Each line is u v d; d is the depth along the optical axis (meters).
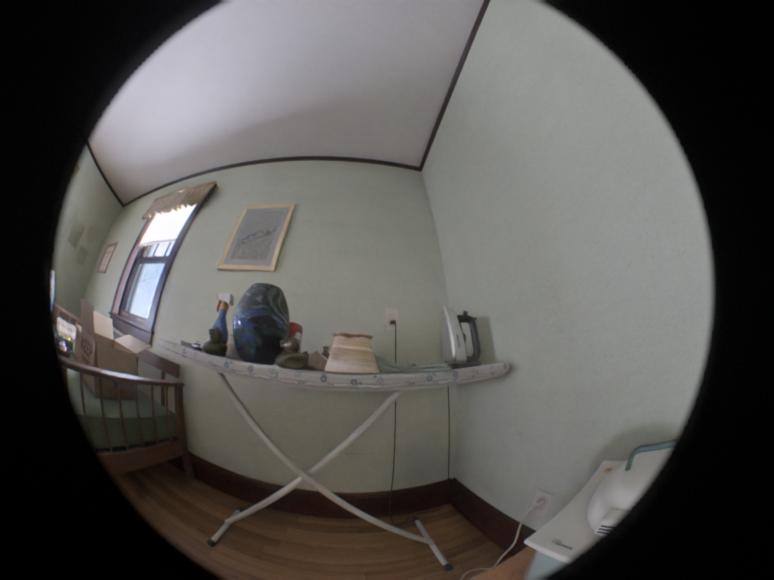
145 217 0.795
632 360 0.133
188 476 0.279
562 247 0.371
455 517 0.420
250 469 0.505
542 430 0.330
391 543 0.290
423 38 0.443
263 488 0.460
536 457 0.300
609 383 0.180
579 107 0.147
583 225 0.290
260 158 1.321
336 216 1.173
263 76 0.586
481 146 0.687
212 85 0.432
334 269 1.021
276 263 0.965
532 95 0.288
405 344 0.927
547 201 0.402
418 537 0.279
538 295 0.465
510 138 0.490
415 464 0.678
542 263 0.450
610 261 0.219
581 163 0.240
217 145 1.012
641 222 0.113
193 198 0.963
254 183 1.205
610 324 0.215
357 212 1.215
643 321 0.121
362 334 0.476
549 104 0.245
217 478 0.391
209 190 1.087
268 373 0.360
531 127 0.369
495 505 0.323
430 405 0.820
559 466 0.206
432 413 0.804
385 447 0.704
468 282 0.877
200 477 0.340
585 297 0.297
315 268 1.004
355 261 1.063
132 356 0.312
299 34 0.331
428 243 1.211
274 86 0.707
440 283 1.104
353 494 0.556
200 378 0.632
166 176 0.986
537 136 0.360
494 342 0.654
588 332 0.277
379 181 1.399
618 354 0.177
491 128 0.581
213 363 0.331
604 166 0.171
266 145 1.209
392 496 0.569
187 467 0.311
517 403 0.469
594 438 0.154
